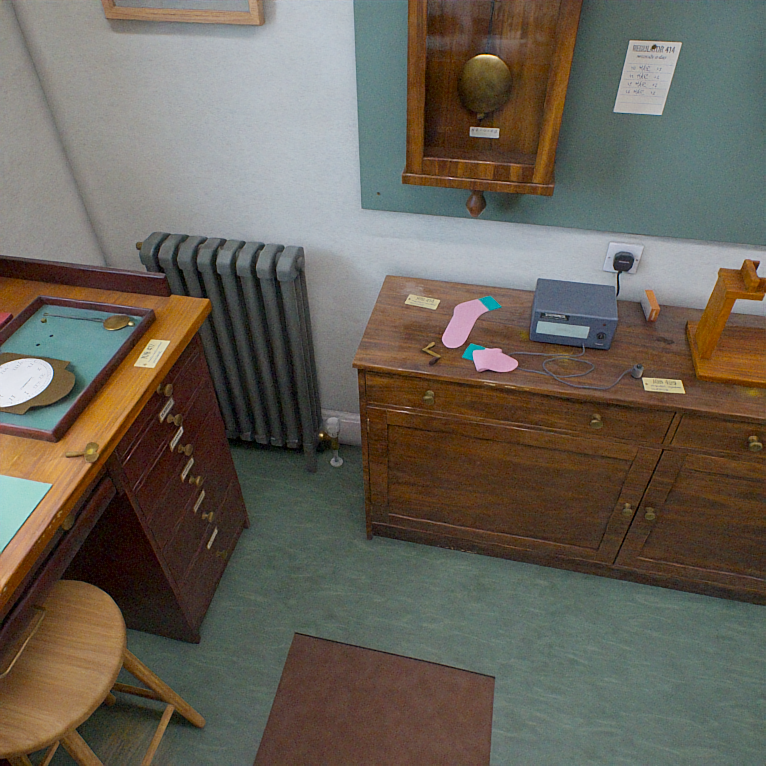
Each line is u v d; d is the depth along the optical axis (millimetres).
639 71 1370
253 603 1959
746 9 1257
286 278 1755
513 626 1892
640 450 1575
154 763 1635
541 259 1748
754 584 1835
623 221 1605
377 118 1564
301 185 1755
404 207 1711
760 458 1510
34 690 1130
